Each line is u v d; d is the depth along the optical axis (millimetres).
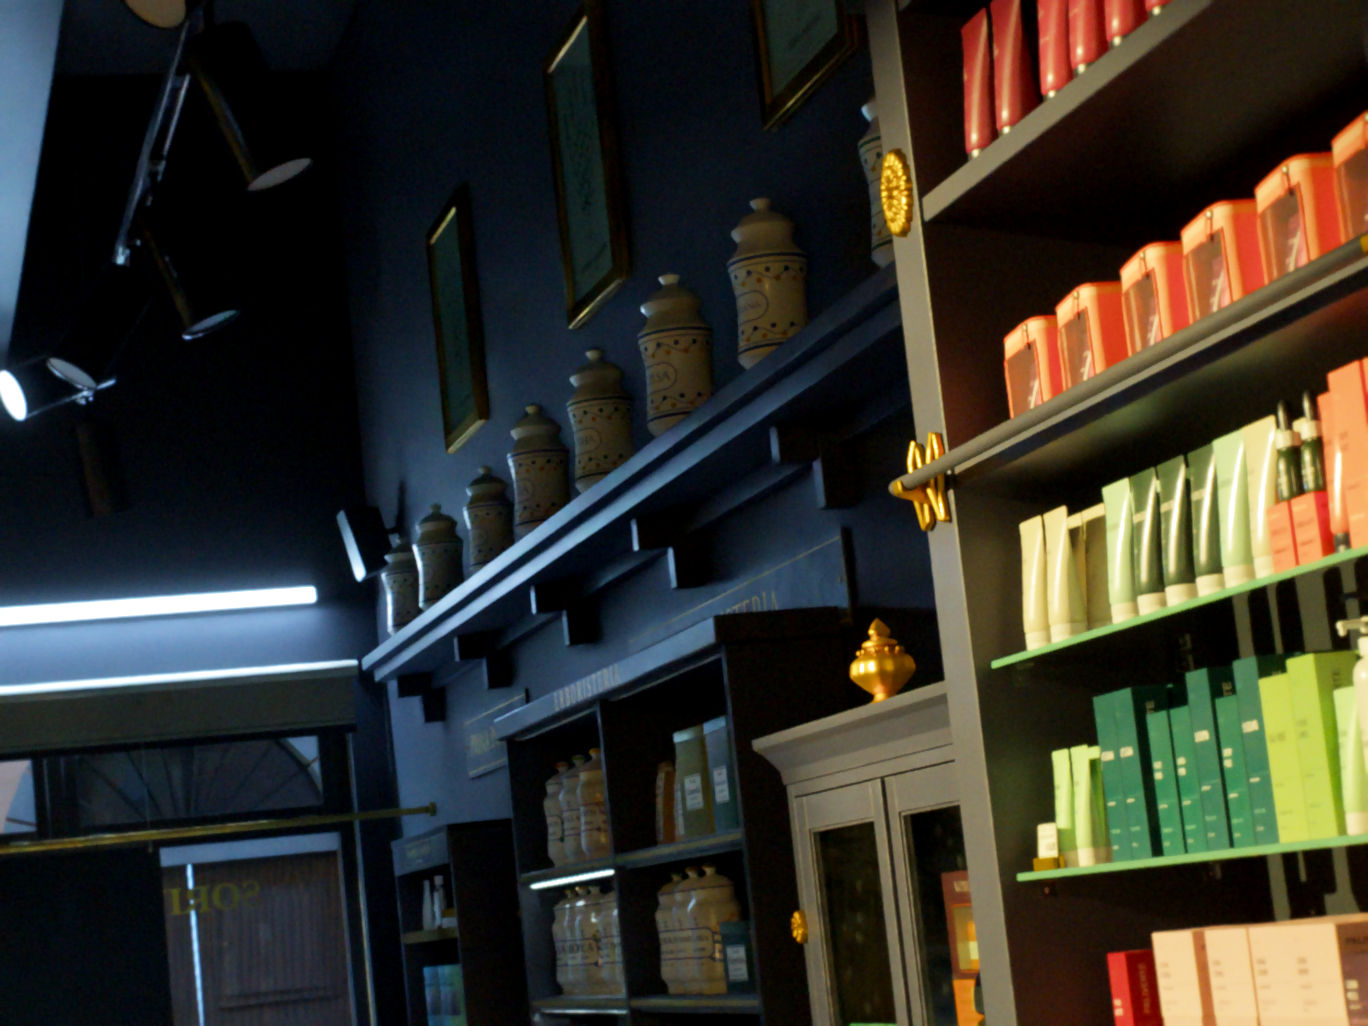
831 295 4834
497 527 7058
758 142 5168
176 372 9416
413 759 8959
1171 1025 2969
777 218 4782
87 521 9260
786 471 5035
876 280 4032
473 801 8079
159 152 5920
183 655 9269
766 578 5256
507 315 7258
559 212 6529
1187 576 2878
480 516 7059
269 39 9326
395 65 8513
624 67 6021
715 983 5234
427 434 8395
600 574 6374
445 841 7206
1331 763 2614
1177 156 3195
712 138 5441
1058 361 3157
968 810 3348
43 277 9353
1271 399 2932
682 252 5688
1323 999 2647
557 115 6550
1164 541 2902
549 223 6758
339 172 9608
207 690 9238
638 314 6038
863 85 4617
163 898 9052
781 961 4766
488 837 7203
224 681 9216
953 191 3287
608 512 5704
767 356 4540
